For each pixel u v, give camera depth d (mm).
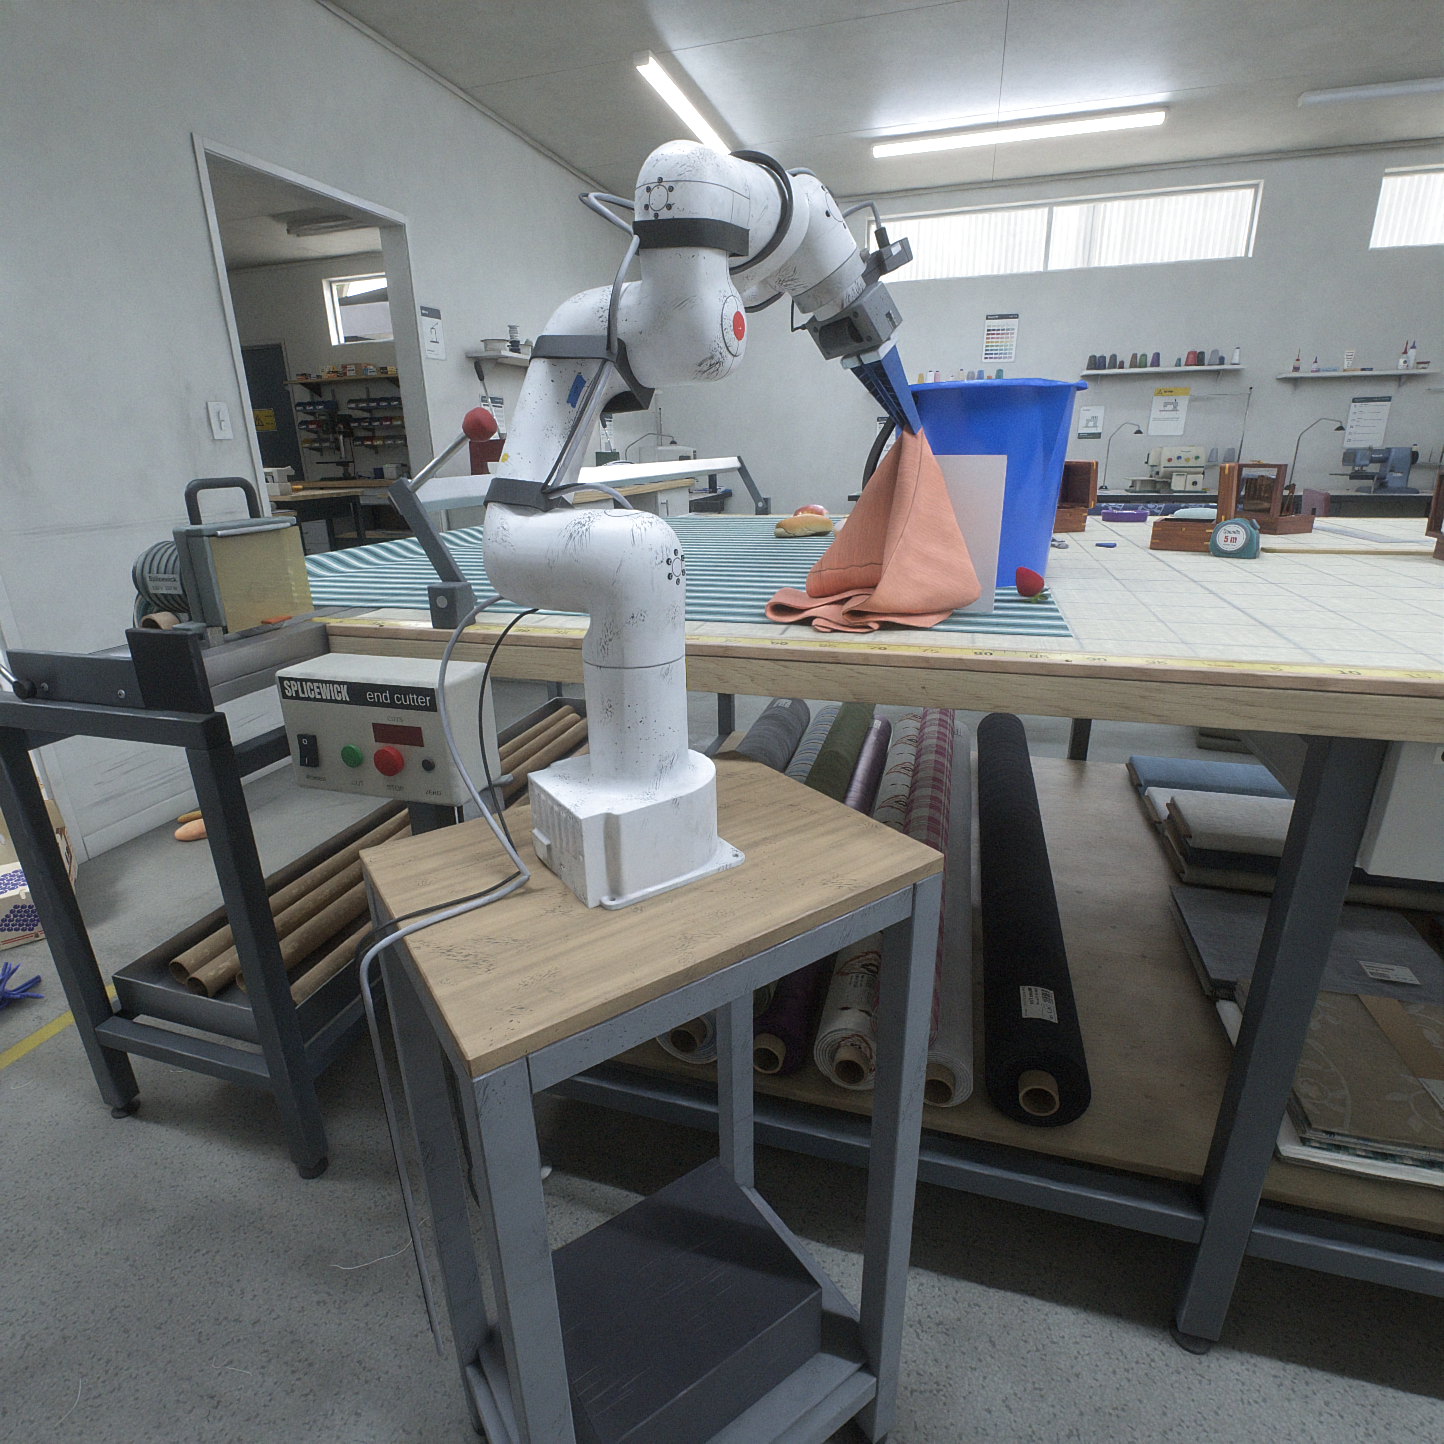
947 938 1273
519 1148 484
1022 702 744
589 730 619
